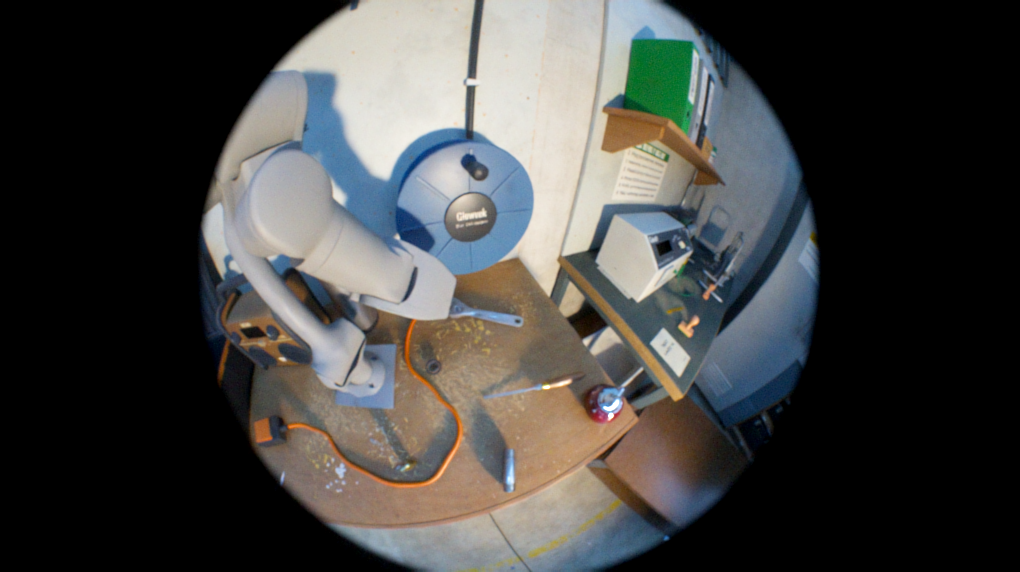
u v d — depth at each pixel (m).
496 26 0.191
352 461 0.174
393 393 0.299
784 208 0.380
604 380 0.362
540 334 0.450
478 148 0.269
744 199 0.722
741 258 0.858
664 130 0.332
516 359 0.398
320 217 0.088
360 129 0.244
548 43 0.255
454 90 0.275
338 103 0.184
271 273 0.137
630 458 0.478
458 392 0.331
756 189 0.588
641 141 0.373
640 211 0.827
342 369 0.219
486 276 0.584
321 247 0.097
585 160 0.523
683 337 0.486
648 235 0.528
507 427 0.288
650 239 0.528
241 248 0.088
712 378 0.845
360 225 0.137
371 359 0.321
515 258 0.662
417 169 0.250
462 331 0.437
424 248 0.343
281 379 0.224
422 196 0.281
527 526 0.451
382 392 0.292
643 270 0.554
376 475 0.171
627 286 0.629
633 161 0.590
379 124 0.257
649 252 0.519
